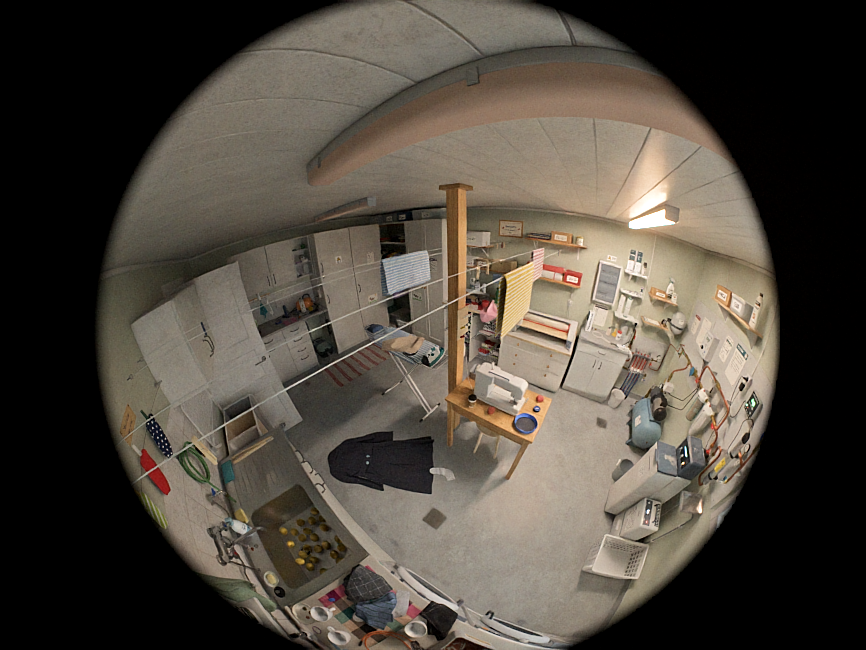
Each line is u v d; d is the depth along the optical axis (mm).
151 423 271
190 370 662
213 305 1211
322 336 3794
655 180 337
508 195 1491
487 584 805
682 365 1379
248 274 2171
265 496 718
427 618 306
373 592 396
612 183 556
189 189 225
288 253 2566
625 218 1368
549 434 2048
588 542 908
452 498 1535
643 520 630
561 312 2663
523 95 137
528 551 1003
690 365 1132
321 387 2835
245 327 1519
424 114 214
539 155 490
